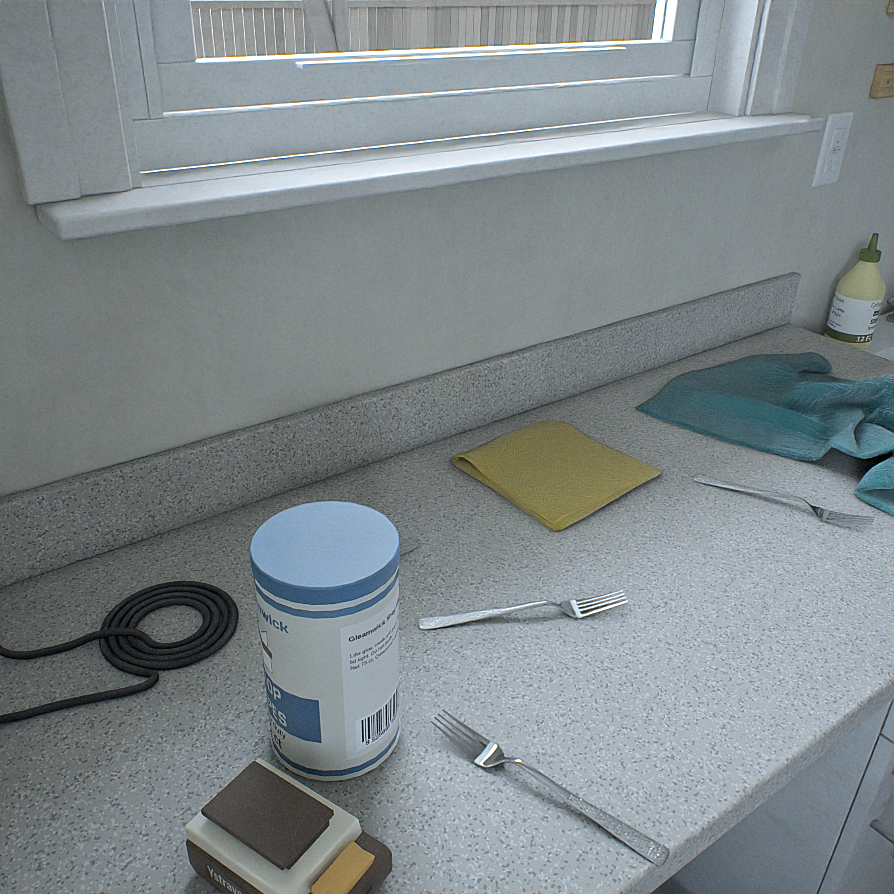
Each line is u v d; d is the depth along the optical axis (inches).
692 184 49.35
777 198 54.84
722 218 52.32
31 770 26.32
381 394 41.18
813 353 55.25
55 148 28.36
